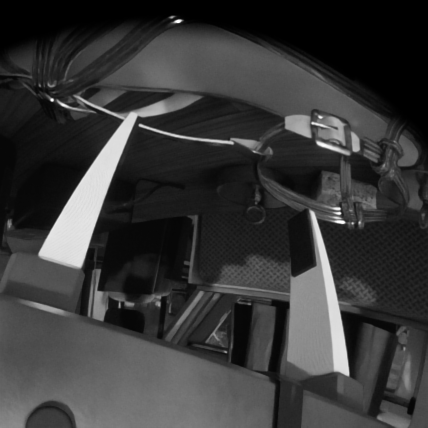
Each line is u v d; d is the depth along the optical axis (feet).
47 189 0.857
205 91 0.379
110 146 0.254
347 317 2.674
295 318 0.388
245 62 0.275
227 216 2.667
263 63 0.266
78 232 0.221
